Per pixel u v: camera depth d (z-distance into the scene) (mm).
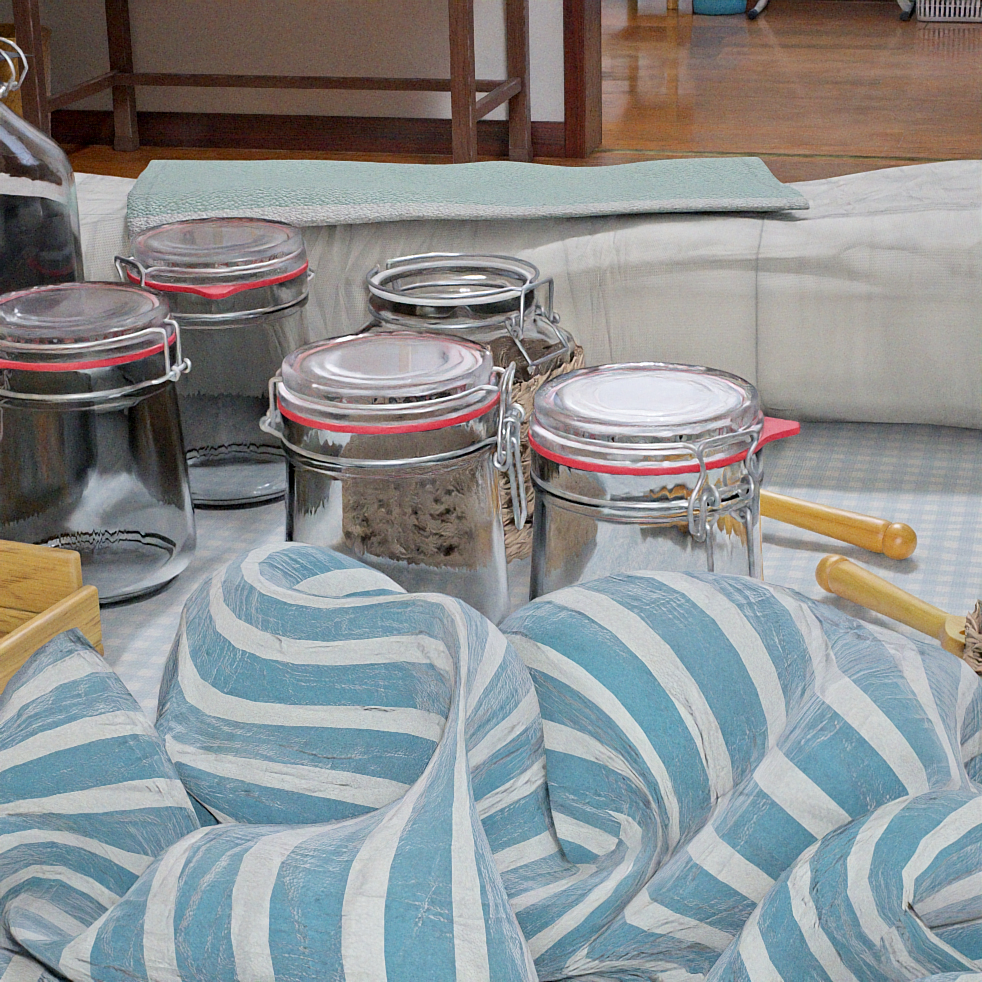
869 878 697
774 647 822
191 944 712
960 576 1237
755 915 722
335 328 1464
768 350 1413
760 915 718
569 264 1435
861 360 1399
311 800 802
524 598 1221
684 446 981
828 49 6386
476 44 4989
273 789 803
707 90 5793
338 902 696
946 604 1199
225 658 837
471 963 694
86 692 800
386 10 5016
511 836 795
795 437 1470
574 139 4989
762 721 808
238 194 1477
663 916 754
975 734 805
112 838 798
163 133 5242
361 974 691
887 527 1255
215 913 709
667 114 5485
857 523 1263
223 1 5108
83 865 793
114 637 1185
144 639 1181
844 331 1401
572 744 814
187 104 5215
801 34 6668
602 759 812
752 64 6168
